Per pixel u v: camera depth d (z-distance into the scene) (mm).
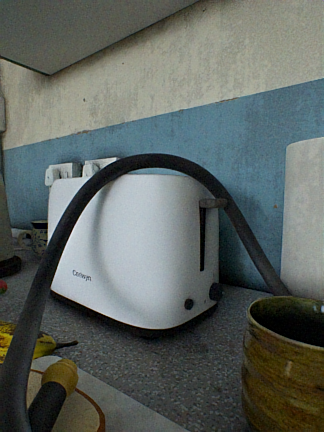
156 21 594
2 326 269
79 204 301
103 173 307
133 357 278
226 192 338
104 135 724
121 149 688
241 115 493
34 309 230
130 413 192
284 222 343
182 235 311
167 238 300
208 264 356
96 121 740
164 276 301
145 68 624
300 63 430
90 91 748
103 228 333
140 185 303
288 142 447
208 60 527
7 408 133
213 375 250
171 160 320
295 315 217
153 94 614
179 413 206
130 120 663
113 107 696
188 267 321
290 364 152
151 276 300
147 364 266
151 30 607
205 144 542
